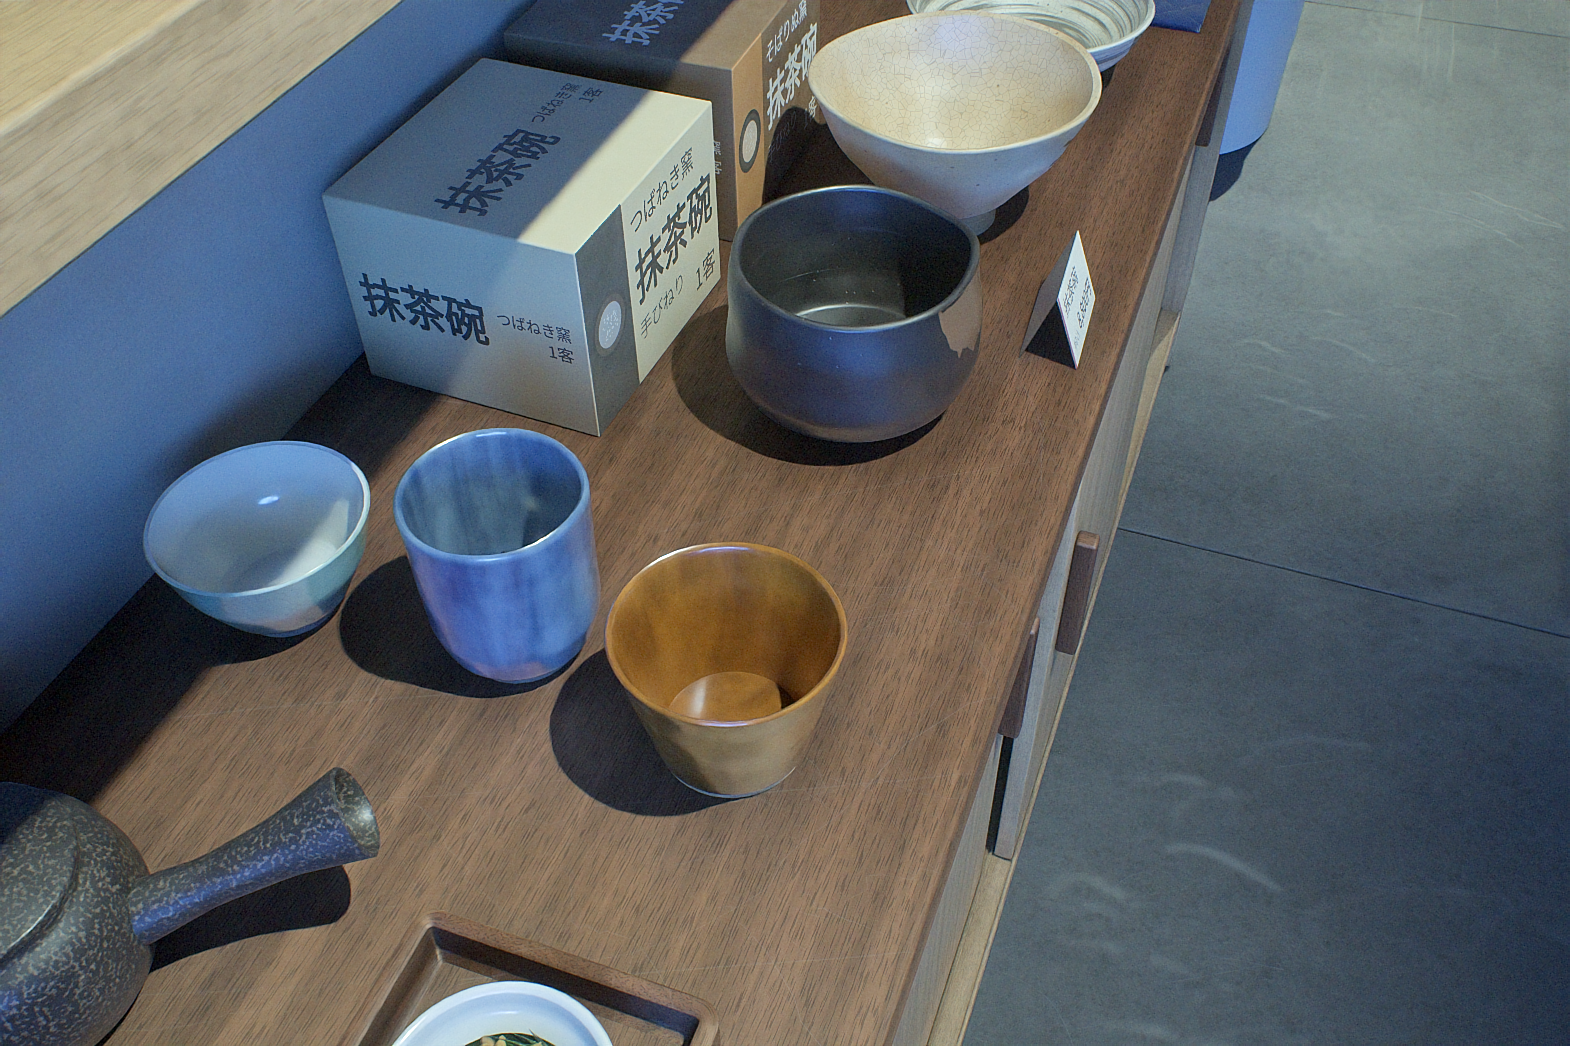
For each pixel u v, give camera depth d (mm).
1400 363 1875
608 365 633
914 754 517
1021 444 637
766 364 599
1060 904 1318
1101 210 772
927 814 499
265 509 580
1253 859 1348
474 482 538
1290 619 1561
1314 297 1983
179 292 563
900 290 677
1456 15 2588
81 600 554
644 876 483
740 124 714
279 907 477
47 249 206
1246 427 1790
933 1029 1139
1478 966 1266
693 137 653
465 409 661
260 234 601
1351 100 2374
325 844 429
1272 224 2114
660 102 662
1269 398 1829
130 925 431
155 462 574
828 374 585
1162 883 1331
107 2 220
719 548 509
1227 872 1338
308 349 652
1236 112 2204
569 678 546
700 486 621
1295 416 1803
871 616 565
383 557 594
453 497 536
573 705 536
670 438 644
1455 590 1587
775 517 607
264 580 572
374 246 619
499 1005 426
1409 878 1330
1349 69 2450
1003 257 742
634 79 708
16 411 500
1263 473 1729
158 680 549
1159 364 1743
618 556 592
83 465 537
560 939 467
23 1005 403
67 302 510
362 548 548
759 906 475
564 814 502
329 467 570
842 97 746
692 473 627
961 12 764
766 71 732
